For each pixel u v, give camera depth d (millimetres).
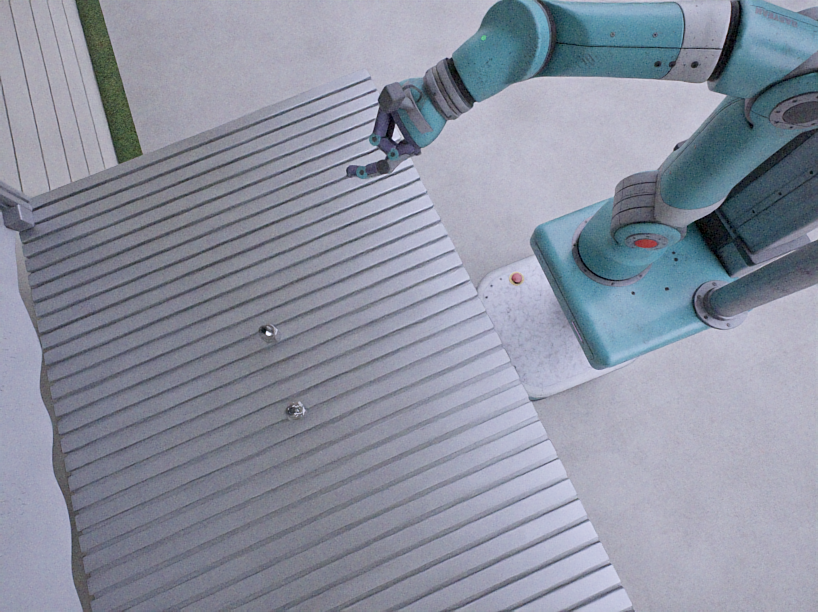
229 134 1099
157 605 827
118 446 907
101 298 994
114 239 1040
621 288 865
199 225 1029
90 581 844
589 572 811
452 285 957
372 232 1014
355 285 970
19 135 1442
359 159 1052
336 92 1115
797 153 662
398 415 904
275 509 859
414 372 913
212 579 833
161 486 882
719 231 849
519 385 895
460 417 885
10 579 737
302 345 941
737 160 526
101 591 850
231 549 845
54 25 1977
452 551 823
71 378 950
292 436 894
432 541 830
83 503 882
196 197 1049
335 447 883
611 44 435
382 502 851
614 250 782
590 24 435
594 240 814
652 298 857
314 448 886
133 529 865
